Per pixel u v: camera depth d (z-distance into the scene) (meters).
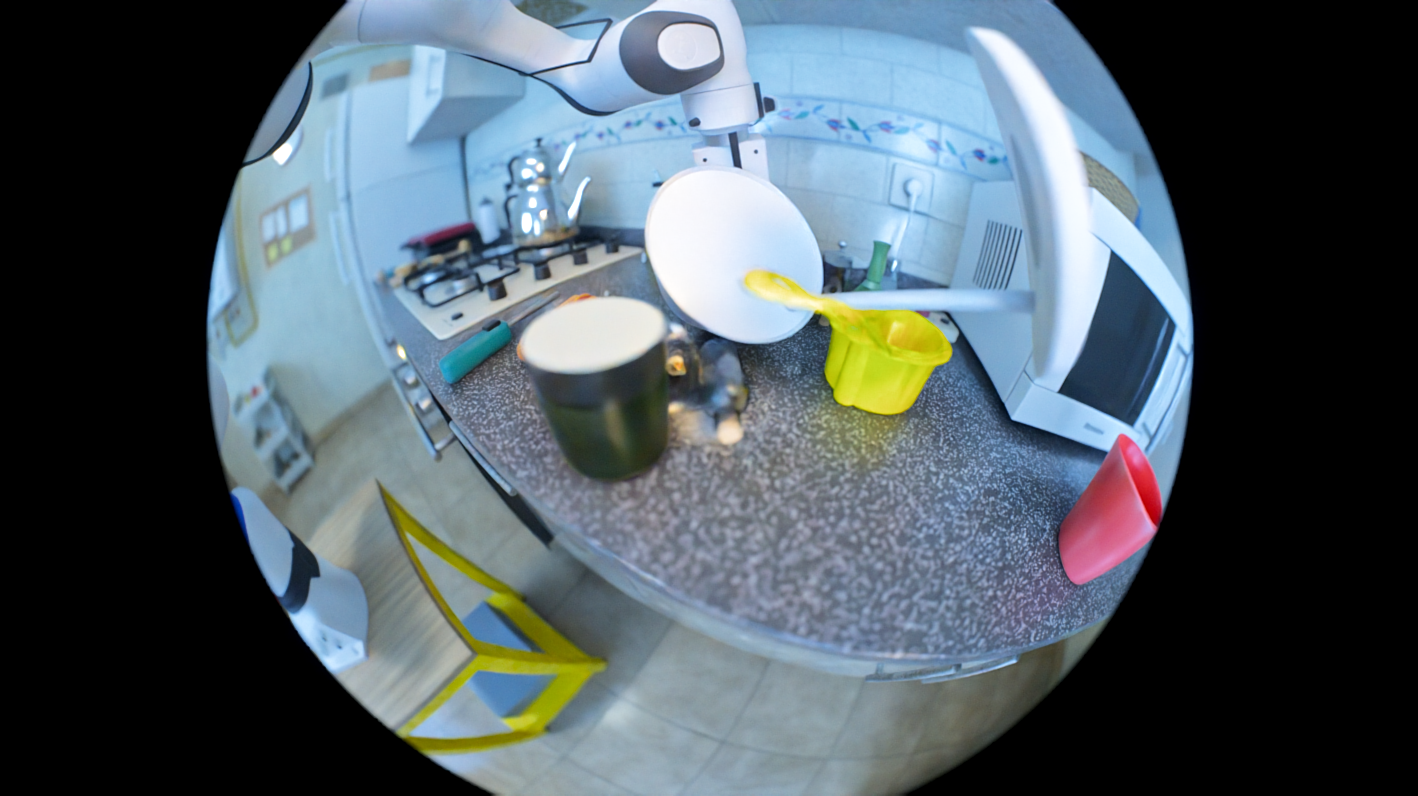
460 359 0.249
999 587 0.077
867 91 0.362
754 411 0.241
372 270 0.731
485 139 0.861
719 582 0.124
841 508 0.160
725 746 0.265
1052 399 0.152
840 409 0.242
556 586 0.701
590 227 0.806
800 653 0.301
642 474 0.185
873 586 0.111
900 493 0.163
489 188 0.984
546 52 0.171
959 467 0.172
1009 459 0.164
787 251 0.298
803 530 0.150
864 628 0.091
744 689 0.446
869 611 0.099
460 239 0.848
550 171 0.547
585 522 0.151
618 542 0.142
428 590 0.175
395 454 0.979
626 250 0.690
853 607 0.103
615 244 0.650
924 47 0.244
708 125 0.269
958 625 0.070
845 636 0.089
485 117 0.759
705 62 0.183
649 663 0.520
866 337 0.208
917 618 0.086
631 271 0.561
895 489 0.167
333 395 0.935
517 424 0.213
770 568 0.130
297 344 0.618
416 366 0.295
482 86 0.525
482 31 0.100
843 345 0.238
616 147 0.659
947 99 0.286
